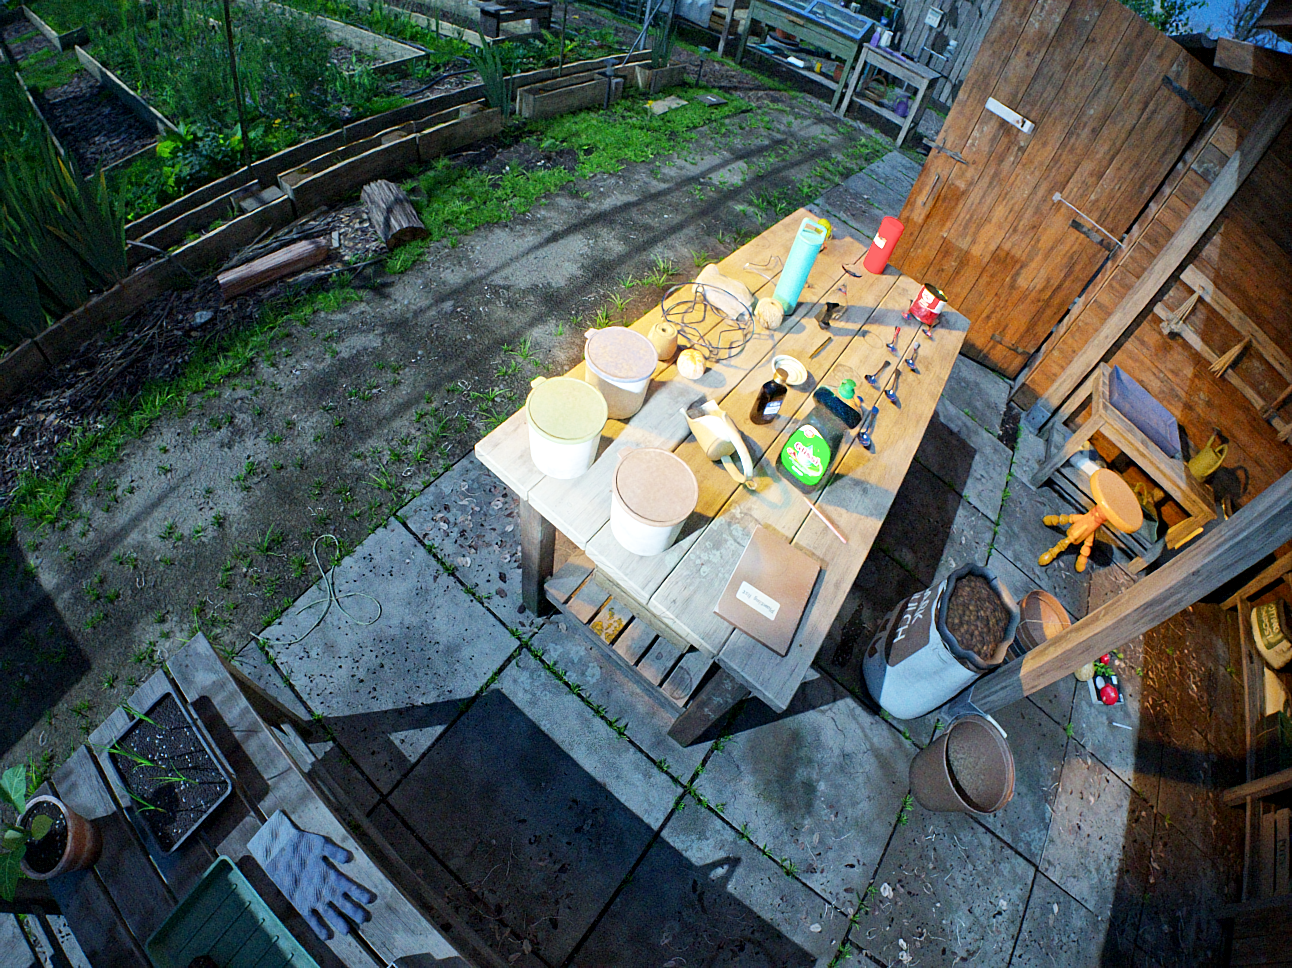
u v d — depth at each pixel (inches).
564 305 100.55
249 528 65.54
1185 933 56.41
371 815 51.76
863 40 186.55
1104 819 65.53
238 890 27.41
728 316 57.10
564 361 92.43
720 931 52.19
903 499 91.10
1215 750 75.51
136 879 25.62
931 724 69.74
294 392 78.47
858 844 59.63
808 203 146.14
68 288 69.00
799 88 219.09
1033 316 106.62
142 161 92.76
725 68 212.37
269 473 70.43
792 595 39.81
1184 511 97.71
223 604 59.35
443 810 53.74
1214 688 83.31
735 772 62.19
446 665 62.22
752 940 52.21
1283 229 59.56
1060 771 68.81
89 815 26.45
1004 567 87.91
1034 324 107.82
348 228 102.22
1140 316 85.78
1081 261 93.75
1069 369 98.78
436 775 55.49
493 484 76.69
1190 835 65.64
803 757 64.50
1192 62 59.65
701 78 197.12
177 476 66.54
